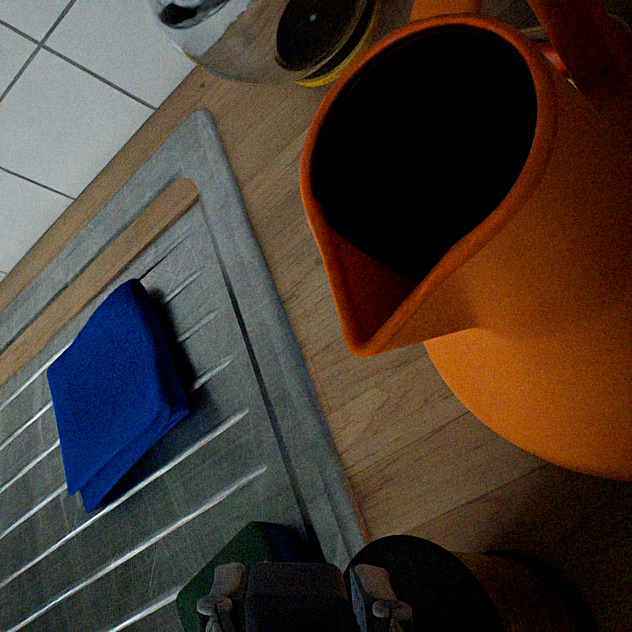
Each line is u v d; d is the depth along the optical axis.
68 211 0.851
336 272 0.235
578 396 0.269
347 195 0.267
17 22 0.657
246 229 0.607
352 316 0.227
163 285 0.683
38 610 0.685
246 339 0.578
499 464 0.408
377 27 0.566
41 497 0.737
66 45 0.686
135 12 0.674
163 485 0.608
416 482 0.440
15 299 0.882
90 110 0.750
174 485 0.599
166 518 0.595
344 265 0.238
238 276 0.601
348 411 0.489
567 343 0.259
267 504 0.523
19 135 0.756
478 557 0.350
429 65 0.252
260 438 0.544
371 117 0.267
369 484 0.463
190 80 0.737
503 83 0.253
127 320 0.669
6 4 0.642
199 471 0.582
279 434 0.525
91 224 0.796
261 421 0.548
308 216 0.249
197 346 0.624
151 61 0.719
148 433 0.613
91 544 0.658
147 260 0.713
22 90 0.714
